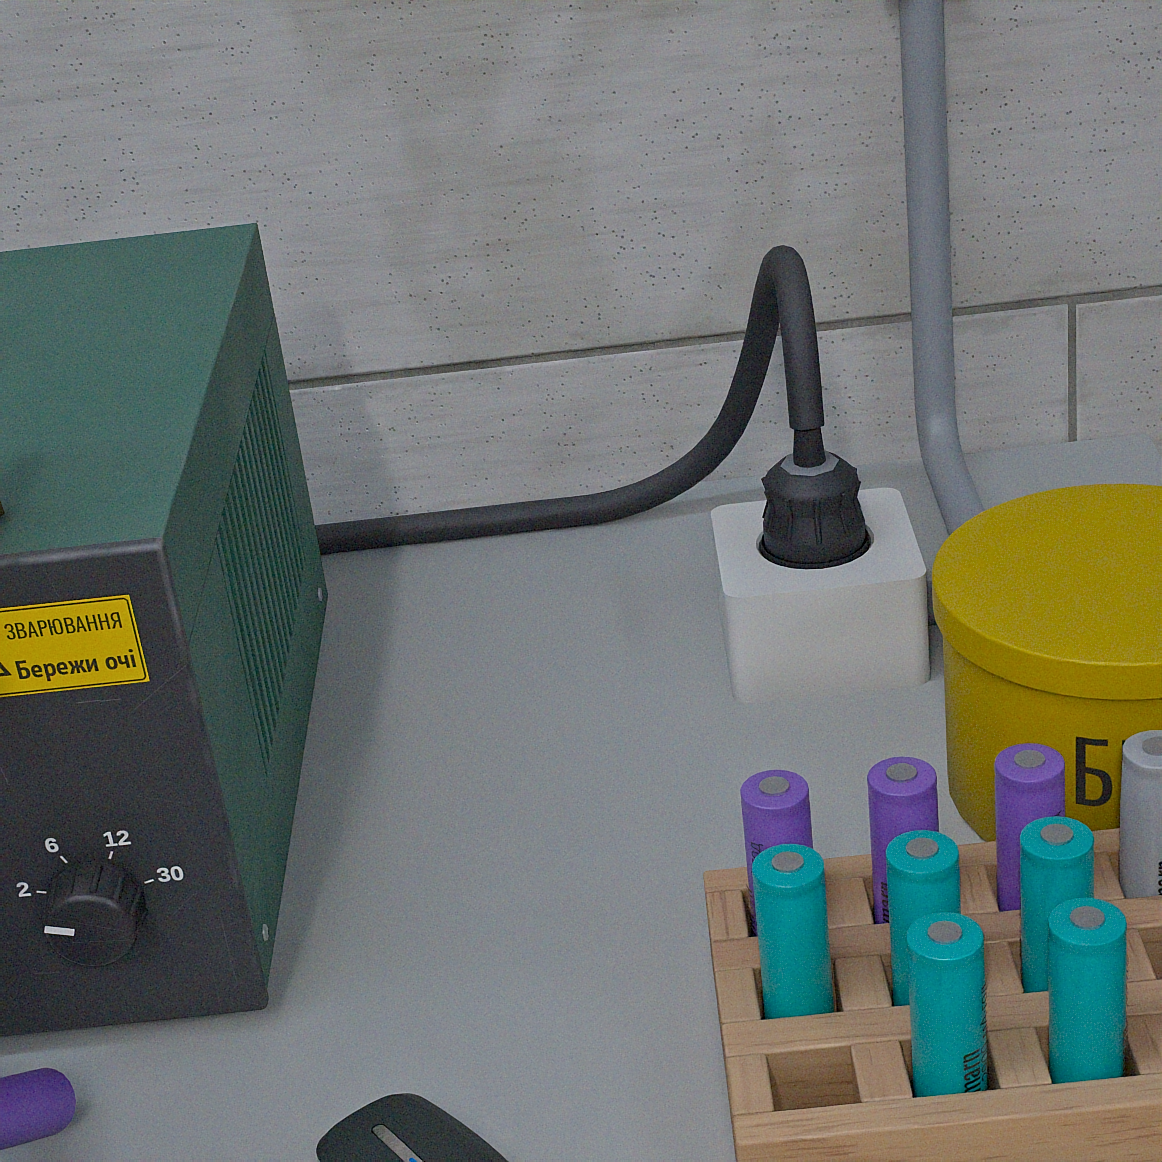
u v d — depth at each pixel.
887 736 0.728
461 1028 0.624
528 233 0.856
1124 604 0.634
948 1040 0.531
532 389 0.887
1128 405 0.897
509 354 0.880
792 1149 0.531
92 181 0.841
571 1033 0.617
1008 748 0.592
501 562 0.863
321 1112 0.600
